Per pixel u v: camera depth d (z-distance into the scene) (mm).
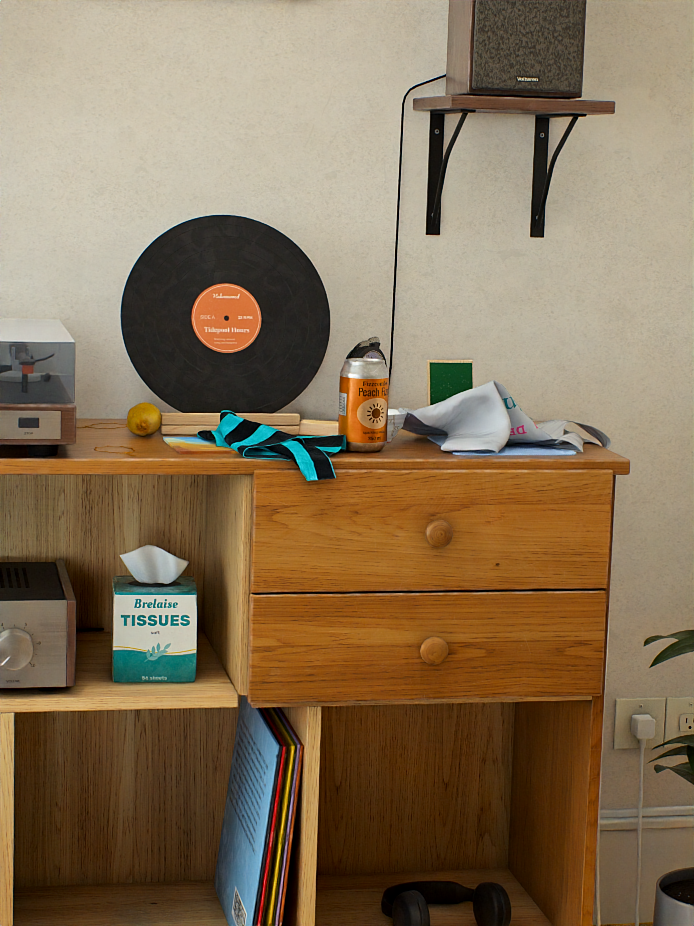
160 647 2759
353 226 3056
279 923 2804
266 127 3007
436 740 3176
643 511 3218
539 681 2779
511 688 2773
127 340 2874
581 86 2876
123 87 2957
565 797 2938
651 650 3257
